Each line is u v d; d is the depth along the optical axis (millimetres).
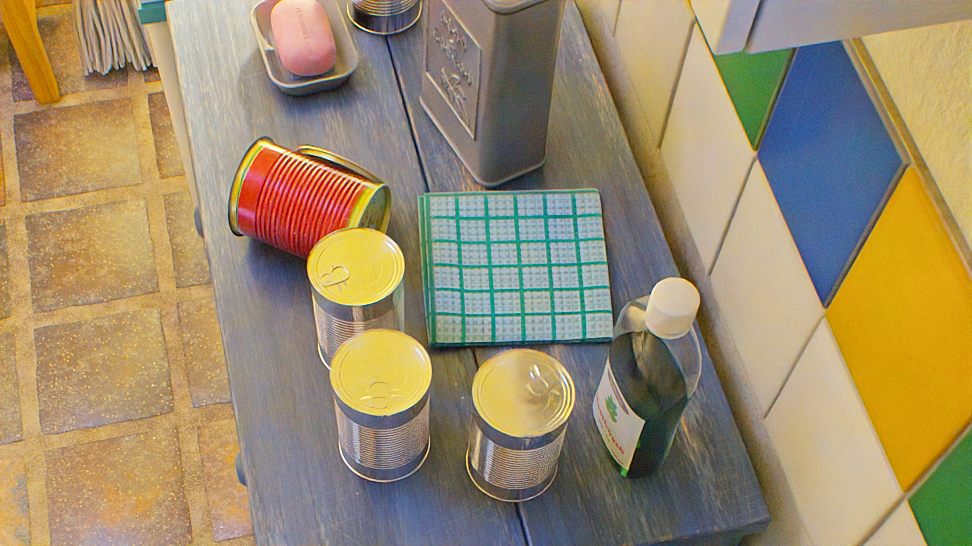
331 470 919
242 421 938
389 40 1121
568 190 1027
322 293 860
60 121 2178
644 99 1065
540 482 888
